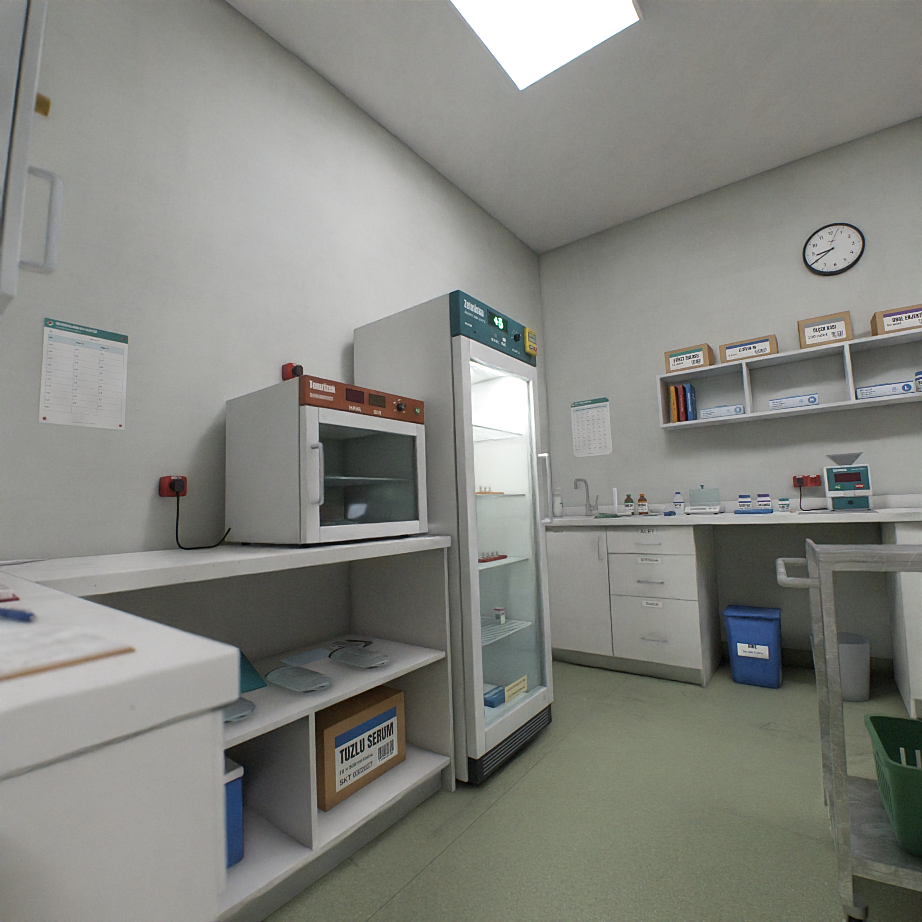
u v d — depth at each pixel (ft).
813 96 7.675
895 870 3.019
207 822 1.099
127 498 4.648
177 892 1.030
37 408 4.130
